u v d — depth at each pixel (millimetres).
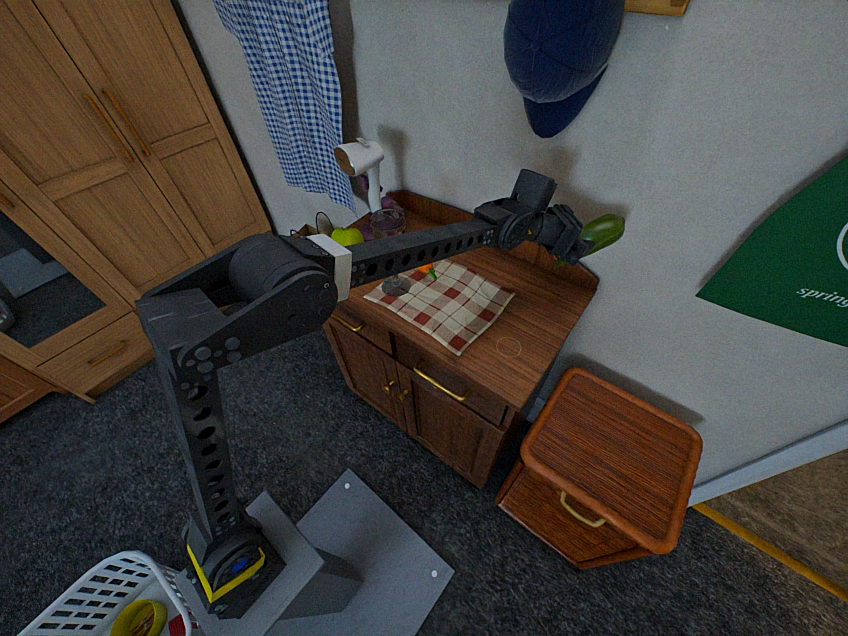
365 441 1447
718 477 1020
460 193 957
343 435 1466
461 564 1171
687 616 1072
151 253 1484
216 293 305
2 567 1197
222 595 458
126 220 1360
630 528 746
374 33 813
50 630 948
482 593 1120
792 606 1081
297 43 850
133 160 1255
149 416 1543
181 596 998
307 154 1127
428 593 1113
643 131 612
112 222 1328
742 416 850
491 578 1144
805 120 488
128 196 1330
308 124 1001
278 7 807
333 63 840
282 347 1768
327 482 1348
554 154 733
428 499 1301
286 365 1698
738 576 1132
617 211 726
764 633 1043
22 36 973
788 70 470
